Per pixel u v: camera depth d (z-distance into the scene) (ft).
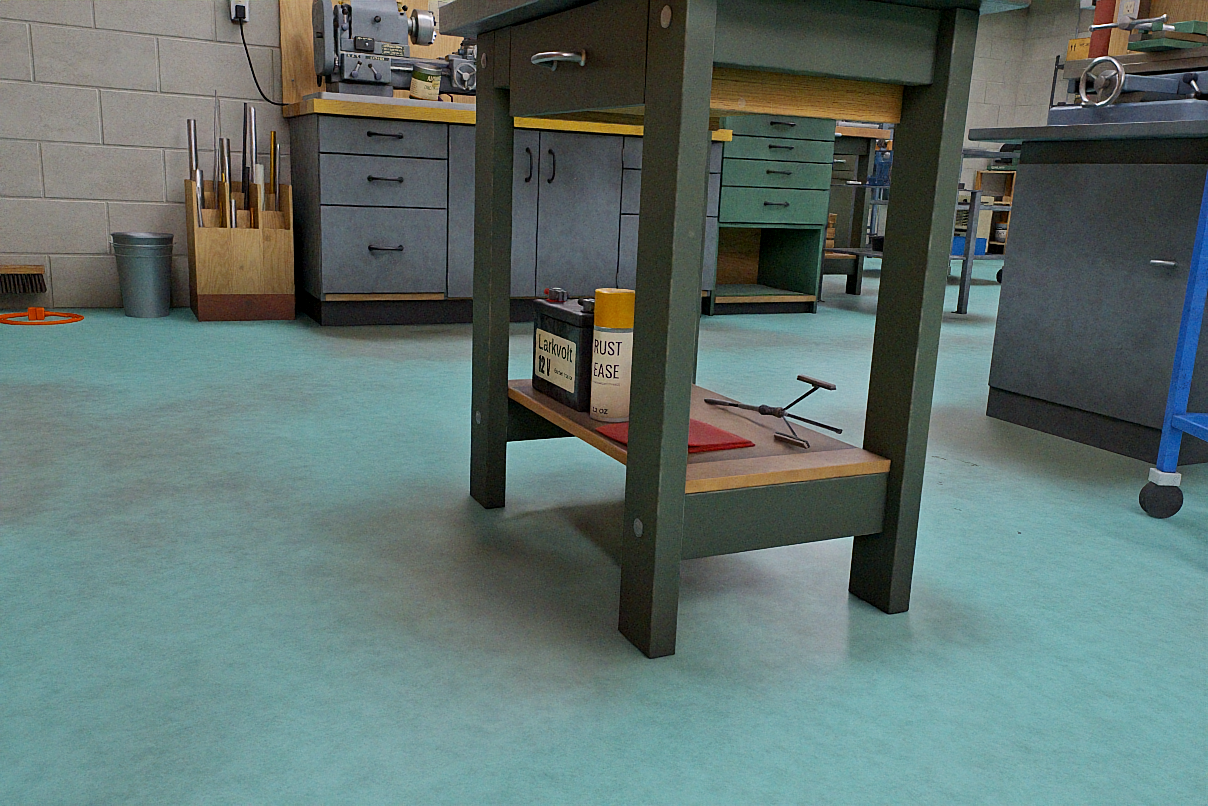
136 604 4.461
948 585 5.085
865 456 4.645
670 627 4.157
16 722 3.517
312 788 3.204
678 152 3.721
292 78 13.263
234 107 13.091
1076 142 8.067
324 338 11.470
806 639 4.402
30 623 4.247
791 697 3.899
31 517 5.465
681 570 5.111
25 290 12.261
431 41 12.566
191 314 12.769
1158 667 4.315
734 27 3.804
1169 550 5.761
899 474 4.573
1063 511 6.376
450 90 12.699
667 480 3.999
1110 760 3.585
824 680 4.046
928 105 4.300
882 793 3.315
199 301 12.194
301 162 12.715
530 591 4.770
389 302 12.632
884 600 4.711
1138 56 8.123
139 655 4.010
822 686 3.997
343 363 10.071
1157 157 7.472
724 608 4.680
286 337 11.419
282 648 4.110
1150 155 7.520
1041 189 8.329
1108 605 4.939
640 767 3.391
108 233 12.781
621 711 3.738
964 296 16.445
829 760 3.487
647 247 3.968
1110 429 7.928
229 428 7.436
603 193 13.360
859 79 4.185
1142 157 7.576
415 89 12.206
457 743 3.484
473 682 3.900
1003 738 3.688
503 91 5.424
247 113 13.171
